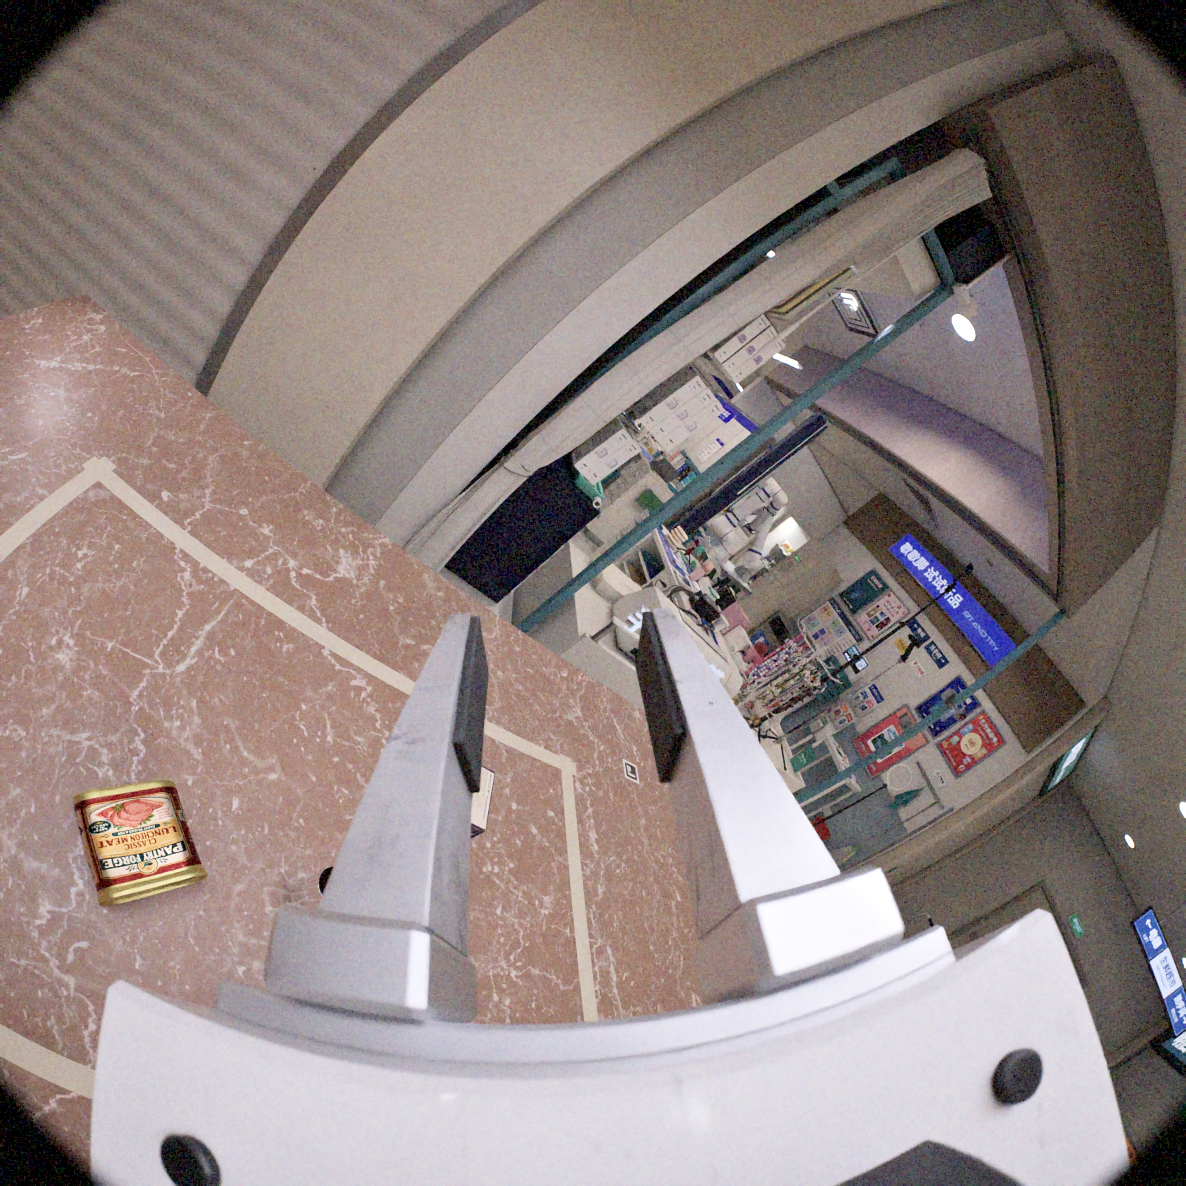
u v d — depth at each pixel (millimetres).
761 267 797
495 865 515
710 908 59
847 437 5749
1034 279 723
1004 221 655
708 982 54
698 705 76
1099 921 2790
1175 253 441
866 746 4339
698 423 1111
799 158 665
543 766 713
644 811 843
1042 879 3879
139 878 175
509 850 549
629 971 535
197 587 400
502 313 864
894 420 3061
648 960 575
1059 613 1661
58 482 267
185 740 306
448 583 815
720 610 2832
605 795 785
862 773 4205
